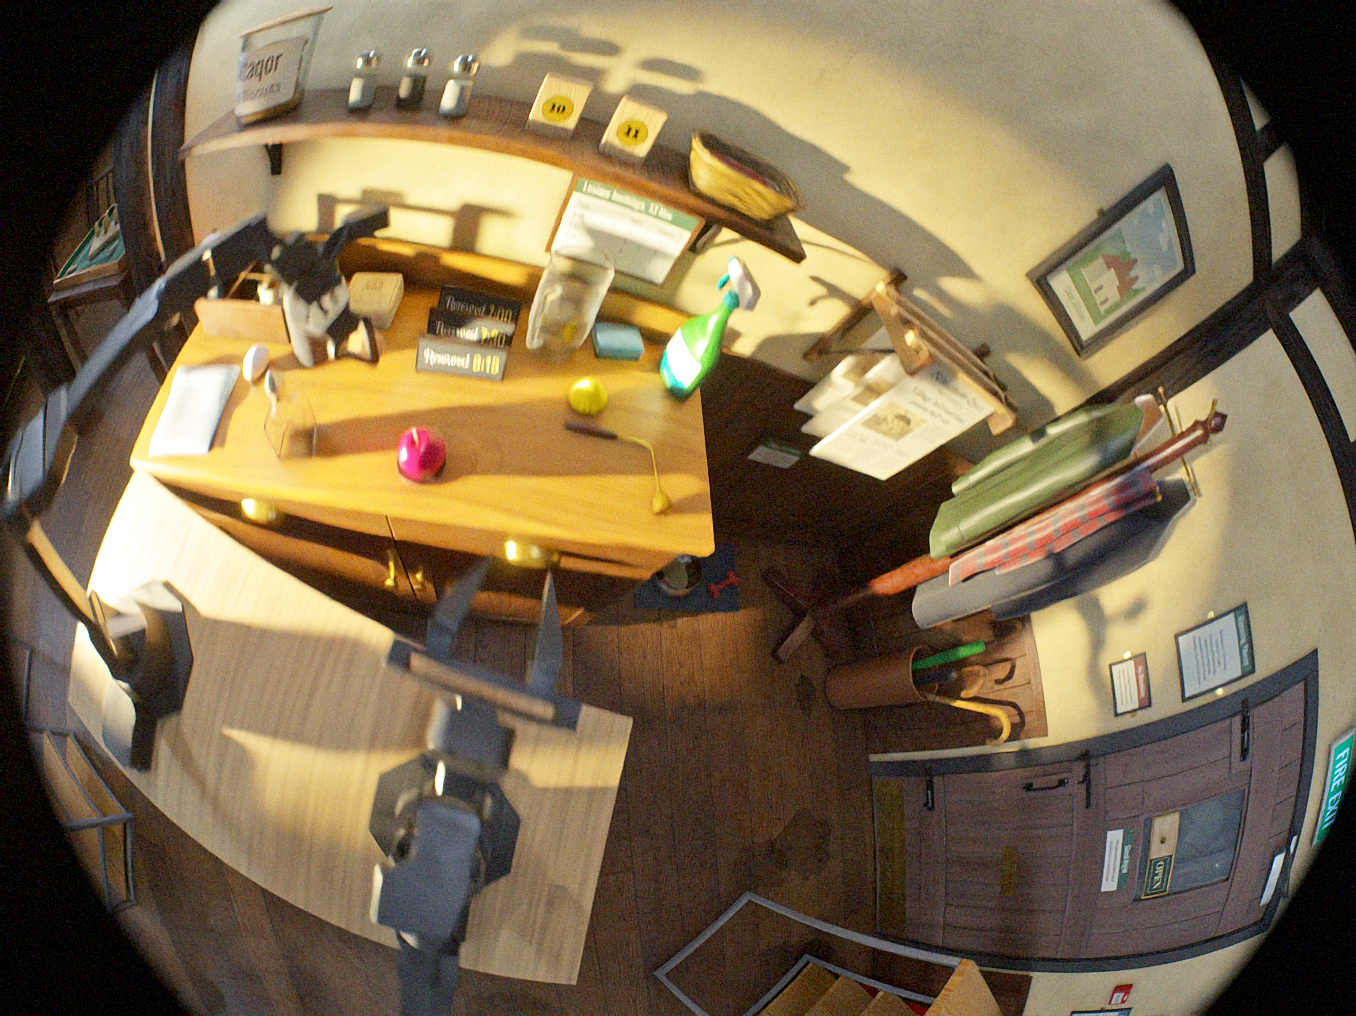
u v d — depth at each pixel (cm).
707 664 163.4
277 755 33.9
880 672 161.0
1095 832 79.3
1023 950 78.5
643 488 69.8
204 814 21.7
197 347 34.8
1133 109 20.6
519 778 50.9
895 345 71.3
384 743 43.5
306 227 44.0
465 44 27.1
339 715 41.5
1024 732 120.2
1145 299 61.1
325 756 38.1
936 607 133.2
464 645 123.5
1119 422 72.8
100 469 48.2
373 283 53.1
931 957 61.8
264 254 18.6
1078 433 87.5
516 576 85.1
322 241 46.1
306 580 82.4
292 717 37.4
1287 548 37.2
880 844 161.6
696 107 43.5
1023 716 122.4
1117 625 97.0
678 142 48.9
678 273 73.0
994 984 78.7
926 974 108.6
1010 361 93.8
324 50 16.5
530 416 64.5
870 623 198.1
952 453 137.1
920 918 126.1
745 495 160.2
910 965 118.1
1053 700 113.2
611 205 57.2
